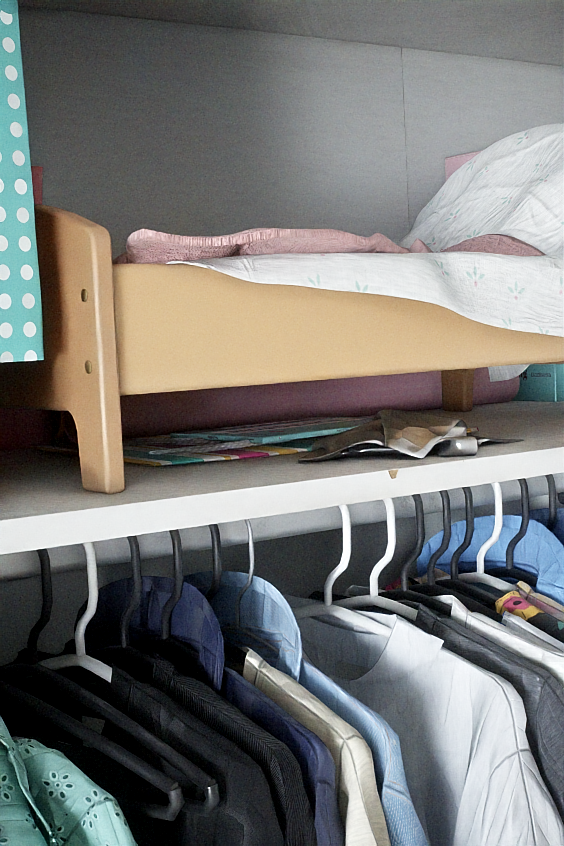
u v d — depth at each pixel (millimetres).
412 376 1122
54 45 1067
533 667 905
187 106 1142
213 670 829
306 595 1236
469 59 1333
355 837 768
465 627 943
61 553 834
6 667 846
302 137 1215
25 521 571
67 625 1093
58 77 1071
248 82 1178
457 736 909
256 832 746
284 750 759
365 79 1255
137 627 915
